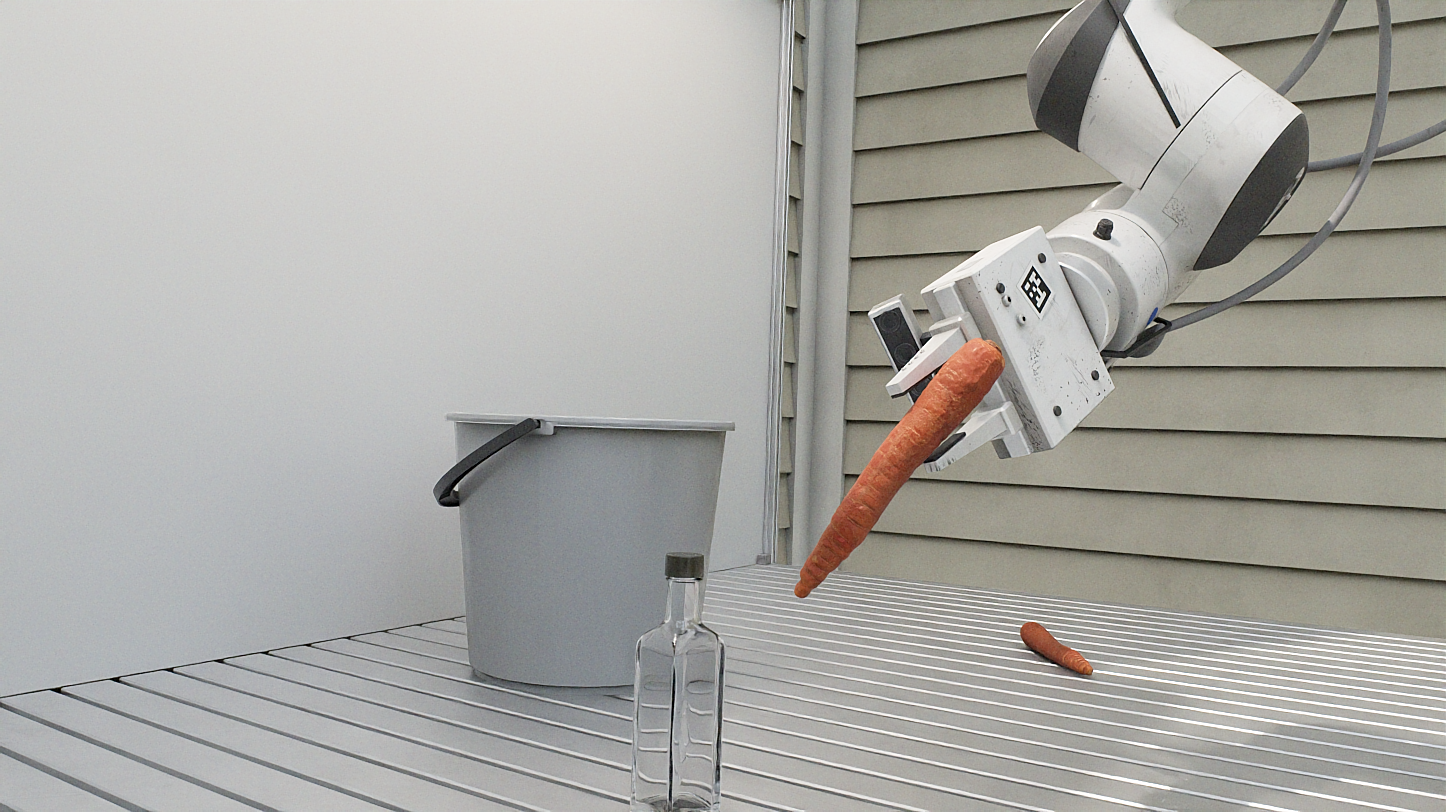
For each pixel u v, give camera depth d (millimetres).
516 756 760
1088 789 729
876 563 2092
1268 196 634
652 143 1574
